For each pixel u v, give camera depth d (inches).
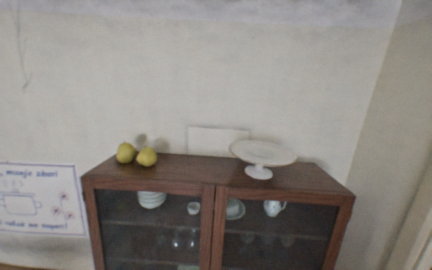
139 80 33.30
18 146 38.16
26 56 32.97
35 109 35.72
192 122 35.14
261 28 30.06
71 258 46.51
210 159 34.57
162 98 34.07
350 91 32.28
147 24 30.62
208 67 32.17
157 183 25.60
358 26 29.44
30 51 32.70
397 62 28.27
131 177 26.36
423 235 23.03
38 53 32.73
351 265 34.87
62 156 38.42
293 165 33.86
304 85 32.32
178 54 31.76
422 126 24.33
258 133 35.20
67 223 43.11
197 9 29.67
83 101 34.86
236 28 30.22
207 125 35.18
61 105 35.27
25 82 34.31
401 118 27.07
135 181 25.66
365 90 32.14
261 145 32.83
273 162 25.19
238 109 34.05
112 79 33.45
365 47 30.24
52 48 32.38
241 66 31.88
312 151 35.77
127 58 32.30
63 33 31.61
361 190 33.31
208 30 30.48
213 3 29.34
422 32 24.99
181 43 31.23
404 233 25.28
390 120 28.68
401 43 27.88
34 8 30.72
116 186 26.03
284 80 32.23
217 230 27.47
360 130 34.18
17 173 39.75
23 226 43.74
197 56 31.72
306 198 25.27
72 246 45.39
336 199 25.11
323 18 29.30
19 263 47.75
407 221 24.99
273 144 33.32
